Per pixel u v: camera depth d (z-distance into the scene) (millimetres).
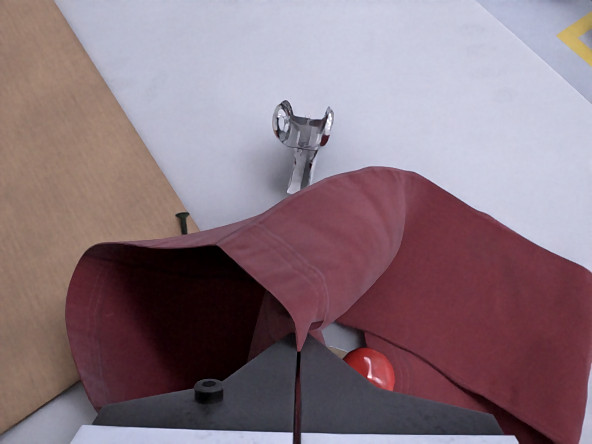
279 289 143
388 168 270
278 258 166
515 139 317
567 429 233
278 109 266
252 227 197
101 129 338
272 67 352
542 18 1438
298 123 298
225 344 269
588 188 301
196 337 271
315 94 340
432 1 364
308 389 94
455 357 263
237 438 74
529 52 341
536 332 260
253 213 311
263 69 352
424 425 81
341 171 317
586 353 248
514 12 1453
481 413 84
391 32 356
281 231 188
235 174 322
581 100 324
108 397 222
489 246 289
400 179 274
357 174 247
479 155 314
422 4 363
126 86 355
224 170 324
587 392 243
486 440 74
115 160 328
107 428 75
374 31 357
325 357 115
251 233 192
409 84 338
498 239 290
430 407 86
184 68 357
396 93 336
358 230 198
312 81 345
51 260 305
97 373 226
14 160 334
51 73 360
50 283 299
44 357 282
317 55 353
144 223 309
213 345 270
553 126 318
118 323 262
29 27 379
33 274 302
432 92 334
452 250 290
